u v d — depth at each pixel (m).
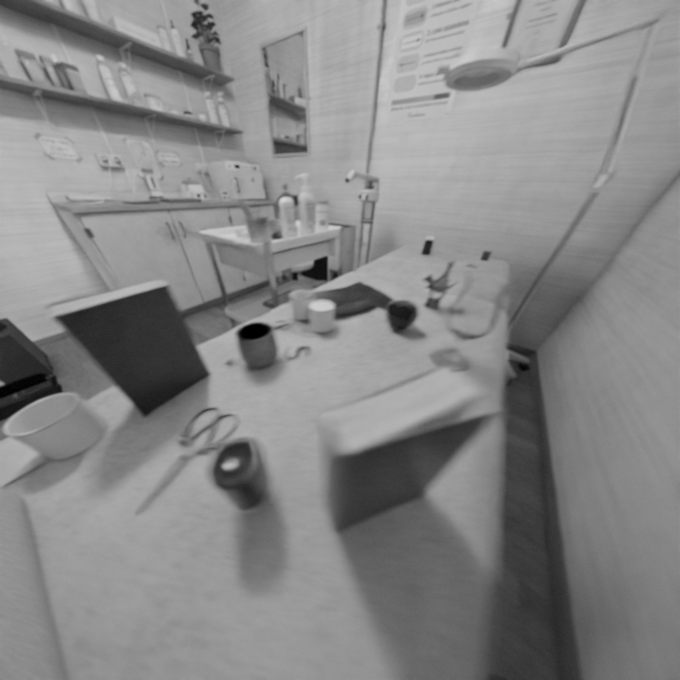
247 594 0.185
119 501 0.236
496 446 0.320
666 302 0.704
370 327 0.547
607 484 0.633
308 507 0.237
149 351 0.297
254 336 0.430
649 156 0.928
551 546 0.702
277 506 0.238
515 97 1.051
